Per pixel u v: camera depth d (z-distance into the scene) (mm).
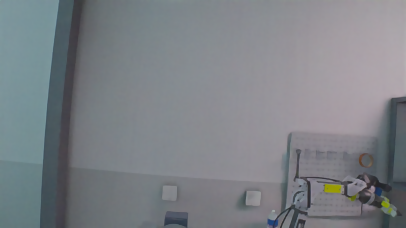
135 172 1469
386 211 1005
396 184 1412
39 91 1471
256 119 1492
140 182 1468
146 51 1491
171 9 1501
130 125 1476
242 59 1501
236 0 1511
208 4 1507
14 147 1458
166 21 1499
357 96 1509
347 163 1475
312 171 1469
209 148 1482
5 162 1454
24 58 1475
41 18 1484
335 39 1516
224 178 1478
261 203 1478
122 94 1481
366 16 1525
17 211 1447
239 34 1505
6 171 1452
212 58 1497
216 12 1506
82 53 1483
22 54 1475
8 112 1463
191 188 1473
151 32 1495
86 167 1464
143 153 1473
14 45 1476
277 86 1500
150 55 1491
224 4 1509
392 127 1481
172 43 1495
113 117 1476
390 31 1526
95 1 1494
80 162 1464
